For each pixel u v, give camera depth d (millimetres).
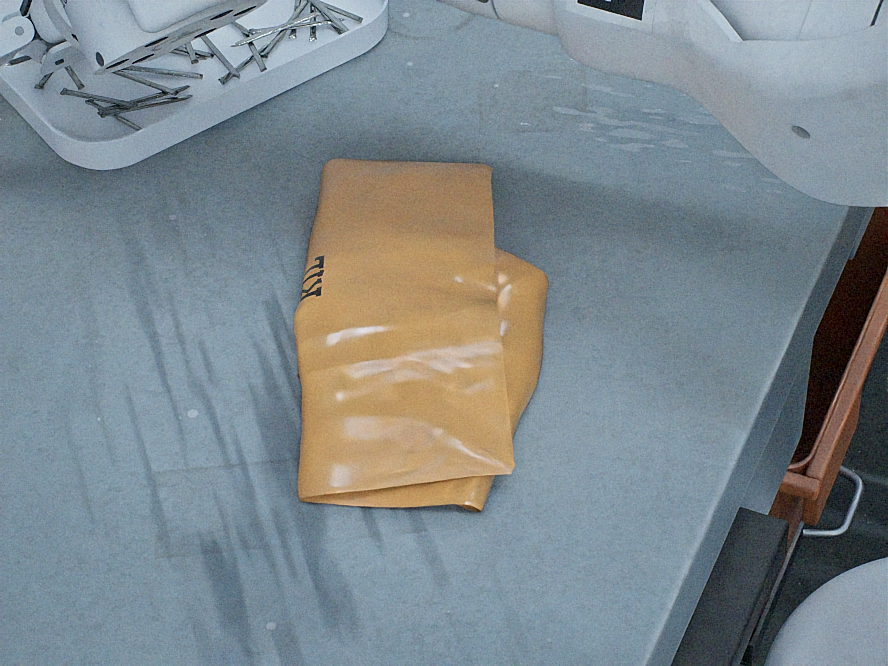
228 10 878
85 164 1106
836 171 777
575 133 1119
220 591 930
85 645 914
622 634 909
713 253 1057
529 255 1061
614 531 945
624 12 786
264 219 1084
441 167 1071
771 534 1036
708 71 780
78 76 1153
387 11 1166
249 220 1084
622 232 1069
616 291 1042
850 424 1646
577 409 993
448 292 990
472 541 944
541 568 933
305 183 1100
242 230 1079
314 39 1164
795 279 1044
